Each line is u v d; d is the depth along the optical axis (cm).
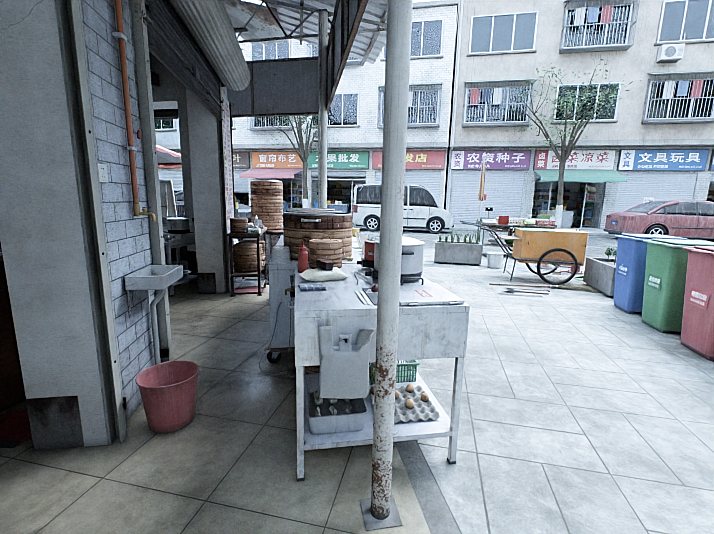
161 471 156.0
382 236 116.1
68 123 145.0
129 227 194.6
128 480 150.7
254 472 156.7
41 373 160.8
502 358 278.2
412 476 156.5
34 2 135.9
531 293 483.4
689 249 300.9
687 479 158.5
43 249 151.8
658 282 345.0
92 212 156.7
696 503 145.8
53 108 143.2
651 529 133.6
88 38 157.8
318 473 157.0
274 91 498.1
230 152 477.9
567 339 320.7
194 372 197.6
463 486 151.7
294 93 492.6
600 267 497.4
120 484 148.5
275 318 244.1
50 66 140.5
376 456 130.4
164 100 454.1
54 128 144.5
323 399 184.5
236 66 346.9
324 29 439.2
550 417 202.4
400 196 113.1
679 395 229.4
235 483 150.4
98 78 165.4
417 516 136.7
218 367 252.5
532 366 265.7
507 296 464.7
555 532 131.4
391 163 110.6
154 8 221.2
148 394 174.4
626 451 175.7
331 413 172.5
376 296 160.0
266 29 528.3
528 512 139.7
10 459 161.0
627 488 152.7
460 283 533.3
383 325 120.6
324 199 477.5
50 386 162.5
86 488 146.1
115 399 168.1
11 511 134.7
